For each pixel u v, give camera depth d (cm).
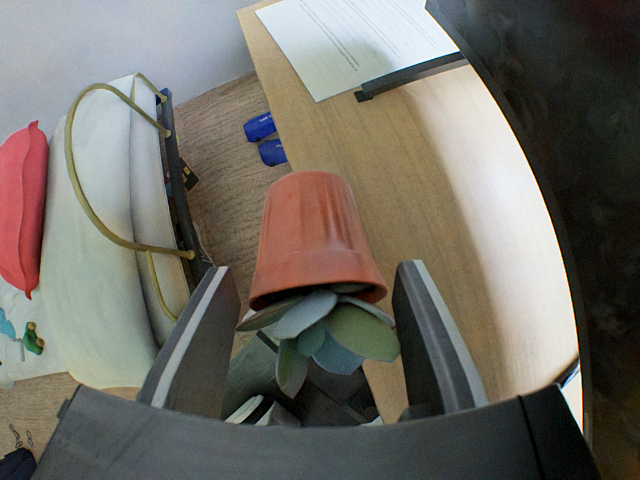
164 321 56.9
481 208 25.0
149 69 76.1
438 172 25.7
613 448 11.0
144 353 47.5
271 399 68.9
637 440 8.8
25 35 34.6
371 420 71.8
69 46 47.4
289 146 26.9
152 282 52.7
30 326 55.6
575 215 15.1
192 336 6.4
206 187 105.4
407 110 26.6
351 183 26.1
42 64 46.0
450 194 25.4
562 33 9.5
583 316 15.9
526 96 15.7
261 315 9.2
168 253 62.4
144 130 67.1
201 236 102.9
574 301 17.0
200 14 63.8
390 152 26.2
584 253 14.9
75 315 43.8
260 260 10.2
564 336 22.6
